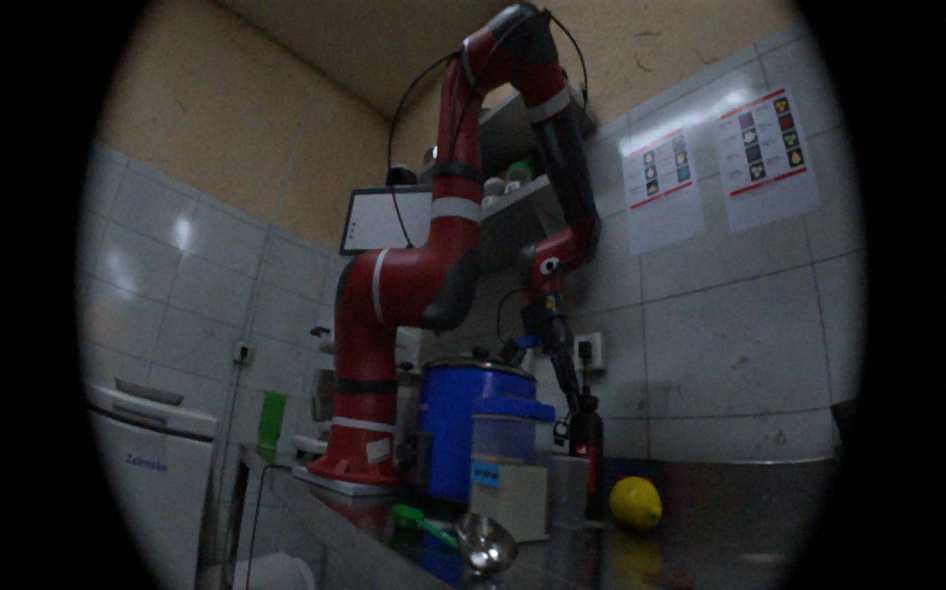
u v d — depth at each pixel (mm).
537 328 824
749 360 713
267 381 1922
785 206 719
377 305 679
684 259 881
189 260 1738
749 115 823
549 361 1127
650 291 932
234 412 1779
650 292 931
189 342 1684
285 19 2123
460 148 699
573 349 1071
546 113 687
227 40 2018
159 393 1260
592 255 822
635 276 976
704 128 914
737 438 694
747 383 706
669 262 910
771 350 684
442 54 2285
